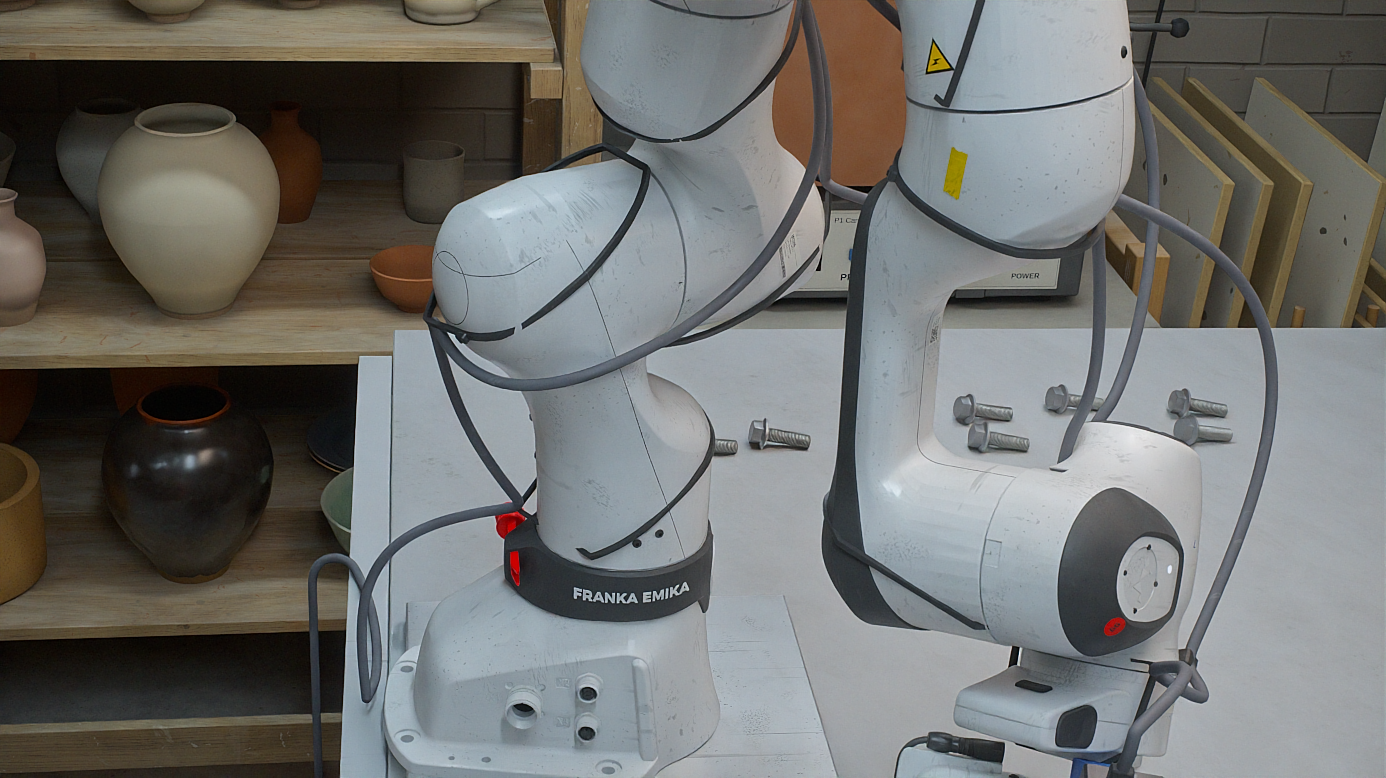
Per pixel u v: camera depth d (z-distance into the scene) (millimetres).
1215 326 2718
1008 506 1089
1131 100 1005
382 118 2888
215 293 2426
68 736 2556
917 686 1485
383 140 2902
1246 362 2008
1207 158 2671
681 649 1346
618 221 1203
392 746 1355
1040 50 964
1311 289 2793
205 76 2827
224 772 2756
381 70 2858
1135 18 2980
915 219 1034
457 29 2316
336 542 2716
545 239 1182
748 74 1143
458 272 1187
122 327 2423
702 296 1243
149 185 2330
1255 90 2989
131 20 2285
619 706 1333
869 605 1142
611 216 1203
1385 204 2638
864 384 1108
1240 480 1790
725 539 1656
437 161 2709
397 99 2879
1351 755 1437
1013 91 971
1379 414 1921
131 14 2305
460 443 1776
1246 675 1520
